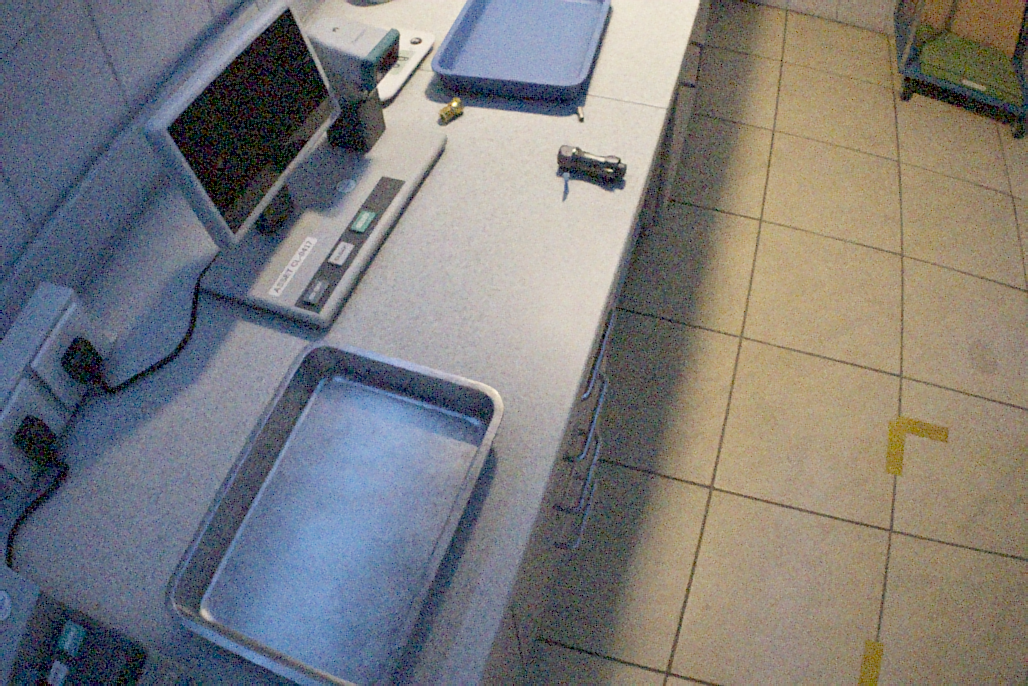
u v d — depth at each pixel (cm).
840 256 197.0
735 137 225.9
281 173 74.6
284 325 78.2
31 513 66.5
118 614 60.7
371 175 87.4
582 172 89.0
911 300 187.6
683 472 164.1
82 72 75.5
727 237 202.3
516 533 64.3
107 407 73.4
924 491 157.1
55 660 45.5
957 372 174.2
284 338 77.3
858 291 190.0
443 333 76.6
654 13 109.2
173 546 64.5
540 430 69.8
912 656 136.3
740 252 199.1
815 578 148.2
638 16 108.7
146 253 85.7
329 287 77.9
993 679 130.1
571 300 78.2
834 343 181.1
